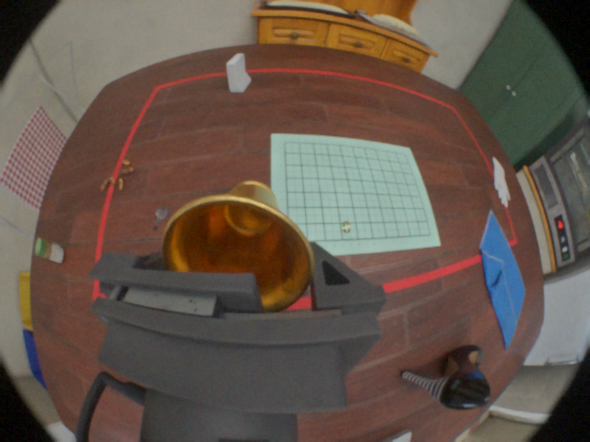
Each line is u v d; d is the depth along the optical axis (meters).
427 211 0.316
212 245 0.125
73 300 0.186
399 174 0.337
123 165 0.293
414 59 0.613
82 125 0.334
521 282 0.289
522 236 0.352
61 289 0.184
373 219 0.297
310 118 0.366
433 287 0.269
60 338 0.142
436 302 0.260
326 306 0.077
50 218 0.224
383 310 0.251
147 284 0.057
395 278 0.270
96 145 0.307
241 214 0.150
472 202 0.350
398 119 0.409
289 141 0.335
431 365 0.219
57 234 0.218
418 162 0.362
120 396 0.144
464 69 0.811
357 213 0.298
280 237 0.132
